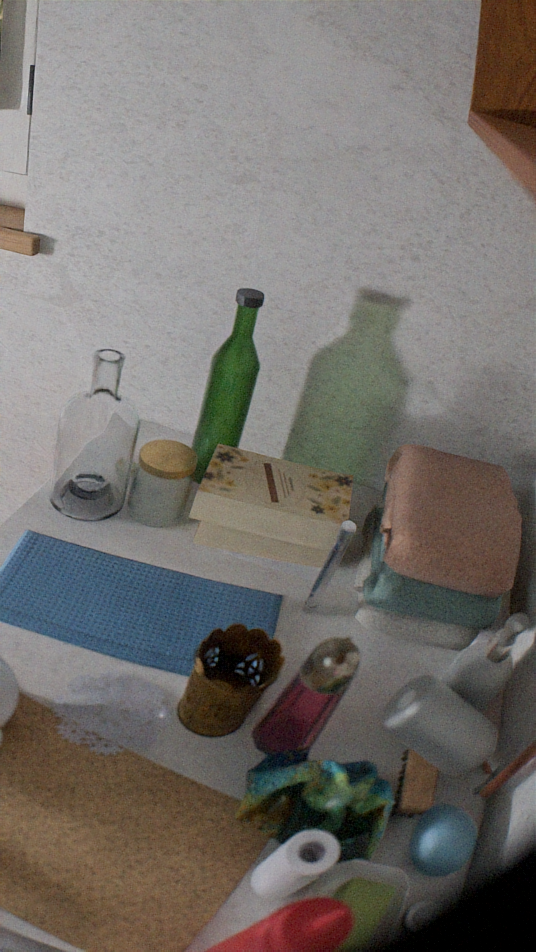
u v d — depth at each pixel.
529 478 0.735
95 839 0.412
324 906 0.221
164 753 0.499
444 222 0.727
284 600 0.679
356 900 0.290
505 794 0.352
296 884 0.316
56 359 1.085
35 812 0.439
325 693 0.443
